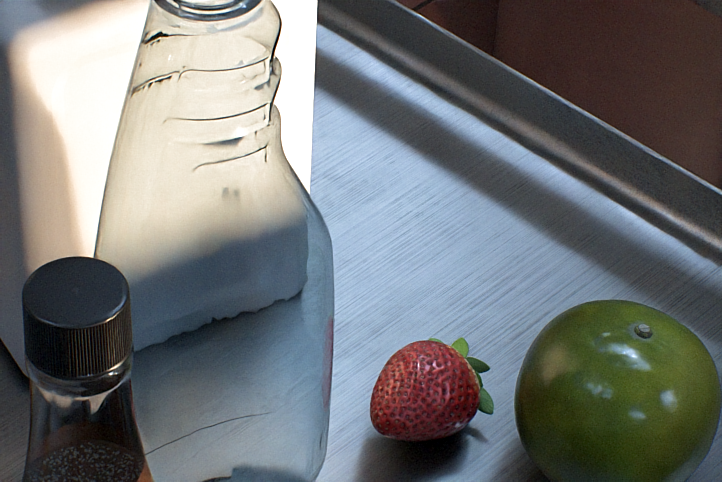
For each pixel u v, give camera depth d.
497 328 0.824
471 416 0.764
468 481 0.763
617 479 0.725
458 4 2.435
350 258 0.851
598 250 0.862
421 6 2.428
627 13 2.047
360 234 0.862
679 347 0.731
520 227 0.870
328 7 0.976
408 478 0.763
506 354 0.813
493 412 0.774
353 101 0.929
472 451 0.774
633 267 0.855
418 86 0.939
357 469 0.765
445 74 0.940
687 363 0.728
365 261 0.850
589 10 2.071
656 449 0.720
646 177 0.879
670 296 0.843
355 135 0.911
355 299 0.833
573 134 0.899
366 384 0.797
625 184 0.889
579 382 0.721
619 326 0.734
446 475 0.764
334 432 0.778
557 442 0.728
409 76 0.945
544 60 2.152
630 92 2.102
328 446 0.773
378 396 0.754
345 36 0.965
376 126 0.916
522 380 0.744
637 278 0.850
